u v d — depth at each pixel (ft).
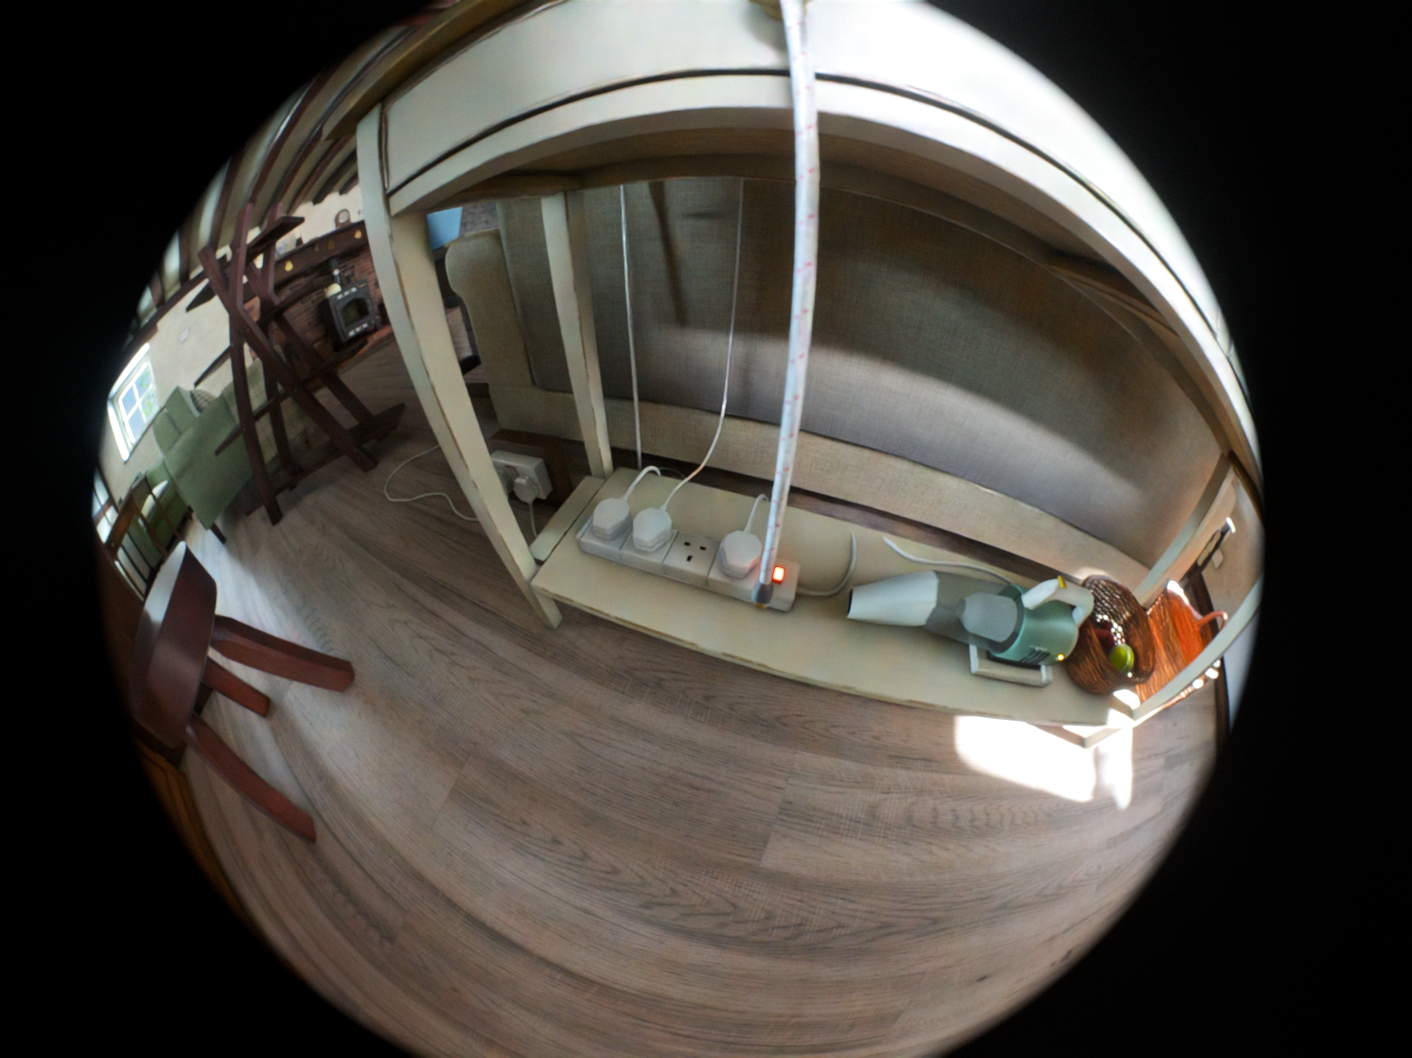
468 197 0.634
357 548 2.464
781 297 1.366
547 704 1.717
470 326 4.330
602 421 1.915
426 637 1.943
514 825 1.256
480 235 1.528
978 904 0.672
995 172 0.169
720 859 1.187
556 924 0.909
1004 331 0.979
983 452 1.444
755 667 1.366
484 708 1.671
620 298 1.623
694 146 0.661
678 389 1.952
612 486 2.059
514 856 1.141
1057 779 1.011
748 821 1.310
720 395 1.888
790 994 0.588
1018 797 1.056
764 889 1.061
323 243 4.893
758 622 1.464
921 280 1.034
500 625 2.033
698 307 1.543
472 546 2.470
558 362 2.069
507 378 2.354
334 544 2.501
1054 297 0.706
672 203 1.161
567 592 1.577
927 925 0.706
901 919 0.789
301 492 3.168
